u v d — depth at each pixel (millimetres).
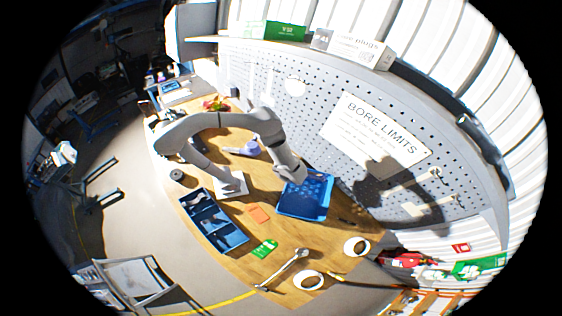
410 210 416
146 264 553
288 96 588
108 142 1452
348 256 484
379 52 143
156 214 1091
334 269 434
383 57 153
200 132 840
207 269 839
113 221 795
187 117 230
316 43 202
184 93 1119
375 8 141
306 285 369
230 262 414
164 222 1064
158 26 1555
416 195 374
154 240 882
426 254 413
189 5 299
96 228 574
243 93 847
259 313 502
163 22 1477
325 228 581
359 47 158
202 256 932
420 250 454
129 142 1573
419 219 389
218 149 781
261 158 788
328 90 433
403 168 377
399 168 390
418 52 180
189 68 1510
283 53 442
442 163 262
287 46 208
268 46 235
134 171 1325
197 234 470
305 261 461
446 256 275
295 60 433
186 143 300
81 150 1116
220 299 583
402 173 392
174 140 228
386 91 152
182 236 1024
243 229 531
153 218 1049
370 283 820
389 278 832
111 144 1450
